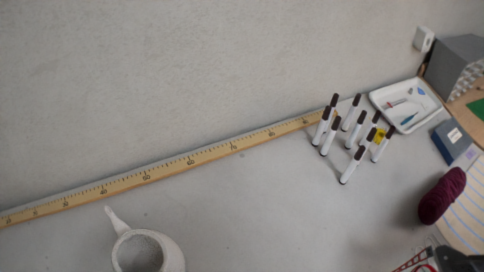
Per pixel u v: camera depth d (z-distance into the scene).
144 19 0.383
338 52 0.630
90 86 0.419
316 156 0.631
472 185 0.562
